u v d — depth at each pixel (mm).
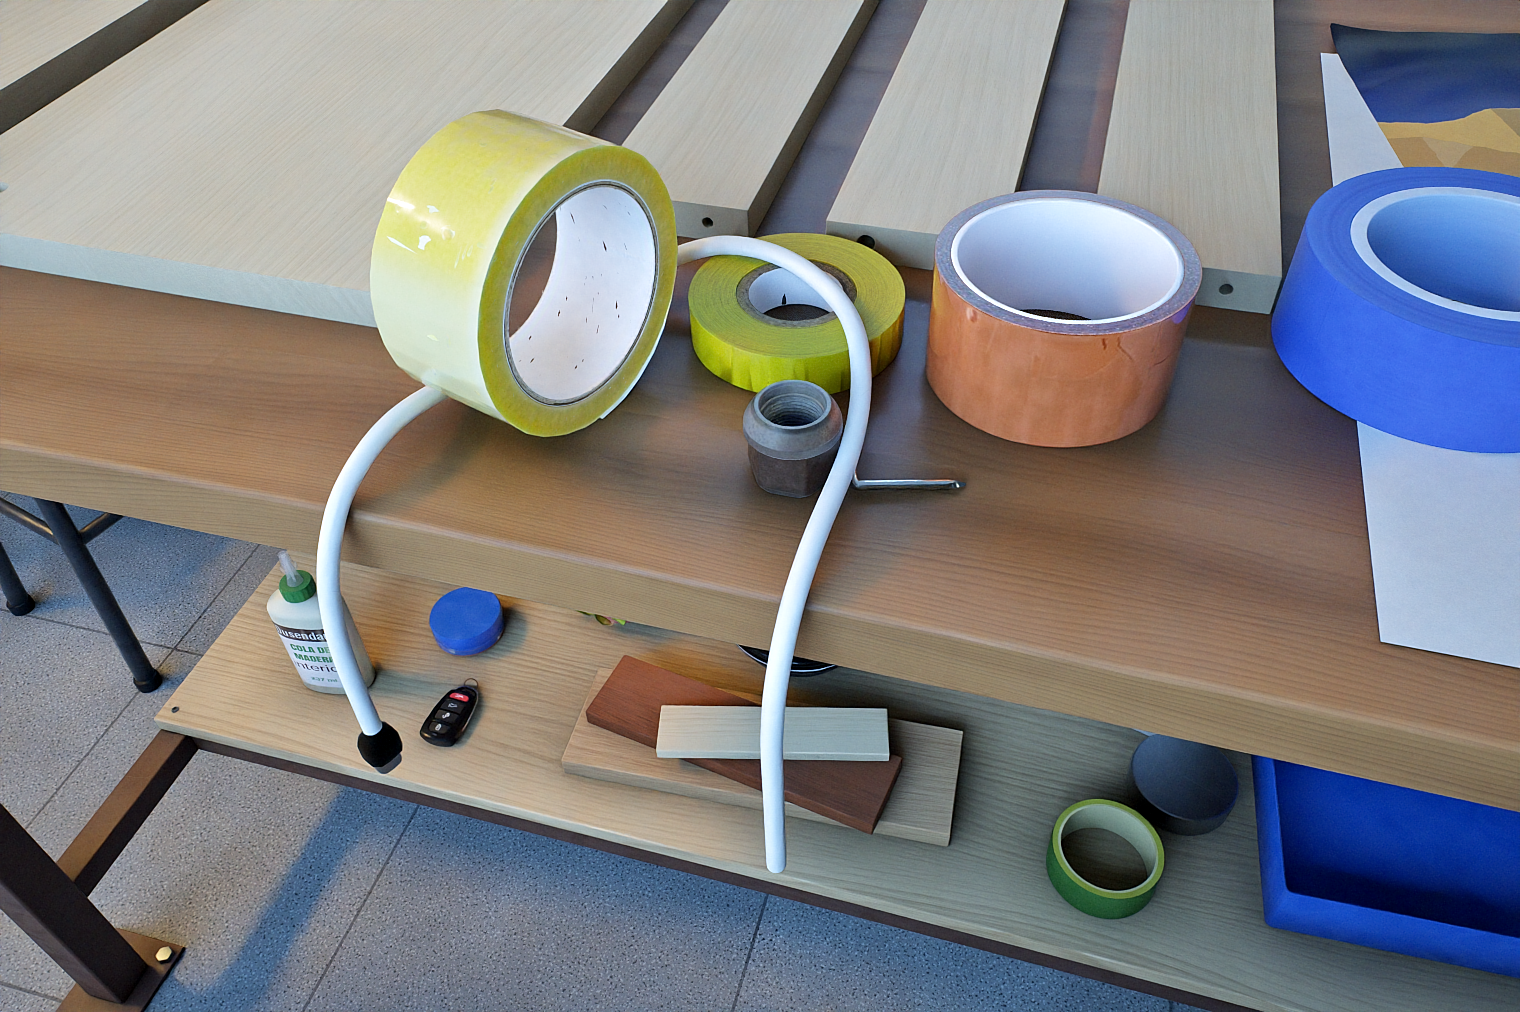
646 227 422
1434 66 622
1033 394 406
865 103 616
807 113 583
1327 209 444
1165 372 414
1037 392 405
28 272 519
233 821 1284
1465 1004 929
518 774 1097
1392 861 1011
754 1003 1127
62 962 1090
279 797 1303
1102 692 361
